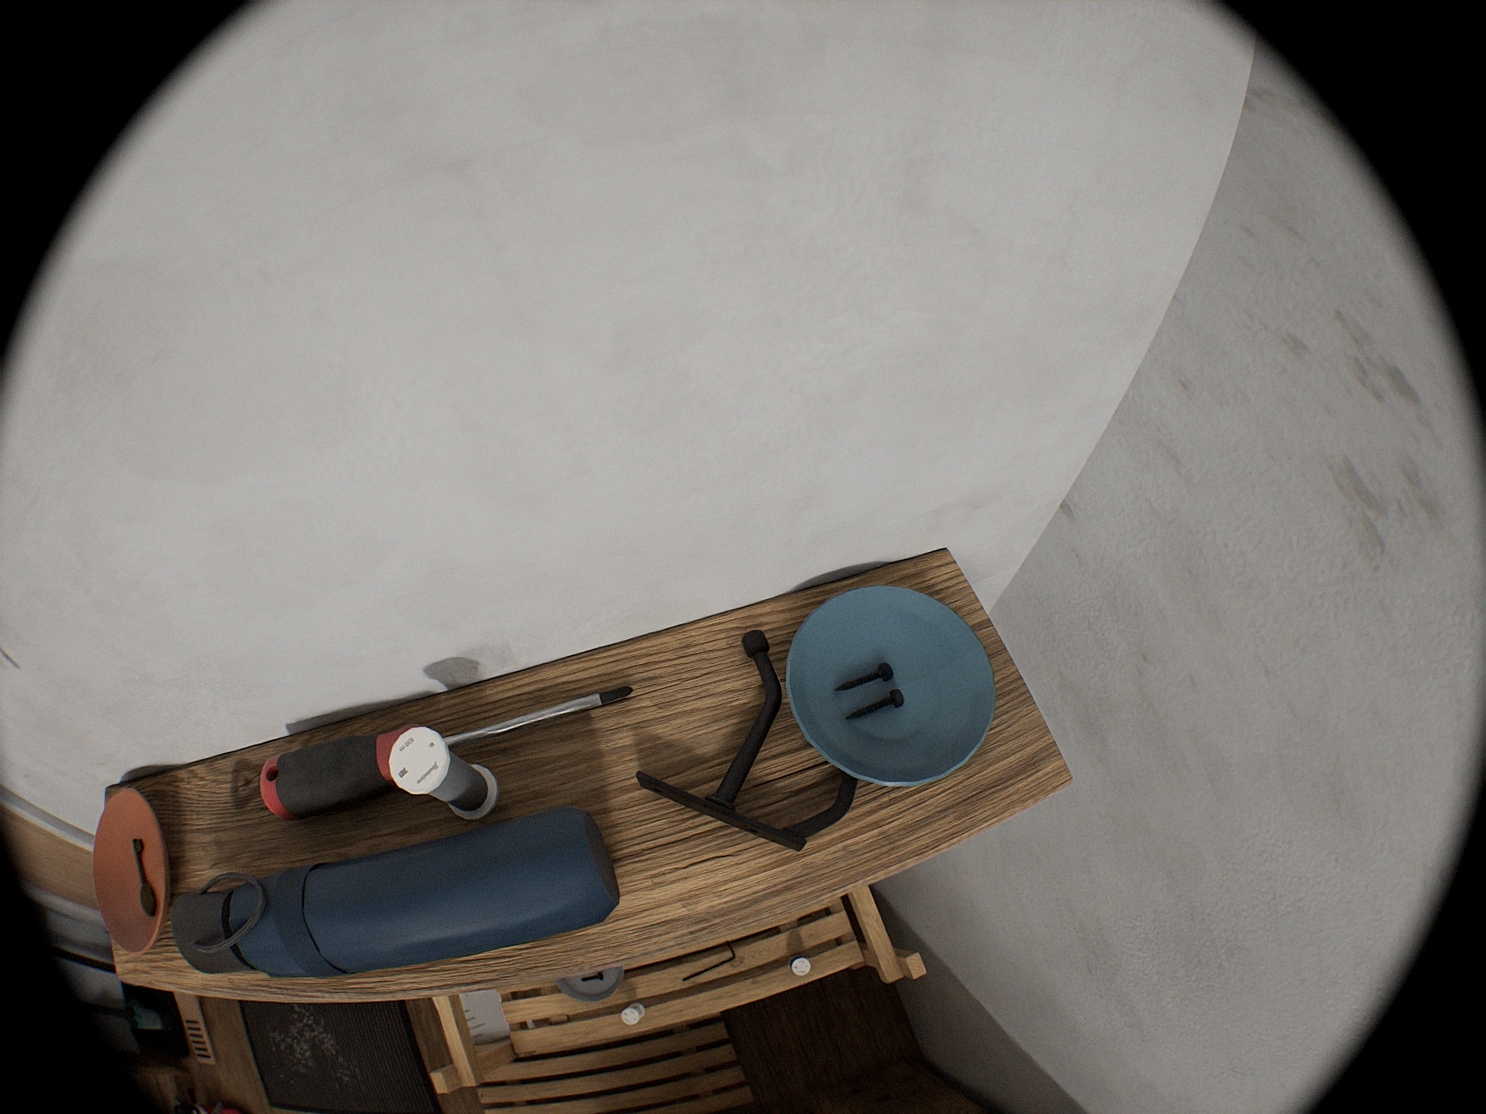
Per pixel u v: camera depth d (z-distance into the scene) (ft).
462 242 0.355
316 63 0.177
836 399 0.642
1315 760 0.528
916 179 0.418
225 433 0.377
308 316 0.341
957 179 0.423
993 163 0.410
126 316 0.229
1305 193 0.300
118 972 0.469
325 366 0.385
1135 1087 0.914
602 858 0.675
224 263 0.261
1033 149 0.398
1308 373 0.434
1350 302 0.318
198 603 0.511
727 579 0.891
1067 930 1.289
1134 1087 0.918
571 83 0.278
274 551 0.515
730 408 0.605
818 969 2.480
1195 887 0.804
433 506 0.568
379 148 0.261
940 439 0.764
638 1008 2.326
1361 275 0.280
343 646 0.696
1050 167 0.418
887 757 0.793
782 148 0.369
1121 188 0.445
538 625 0.824
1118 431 0.843
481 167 0.309
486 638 0.805
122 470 0.327
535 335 0.453
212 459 0.388
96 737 0.580
